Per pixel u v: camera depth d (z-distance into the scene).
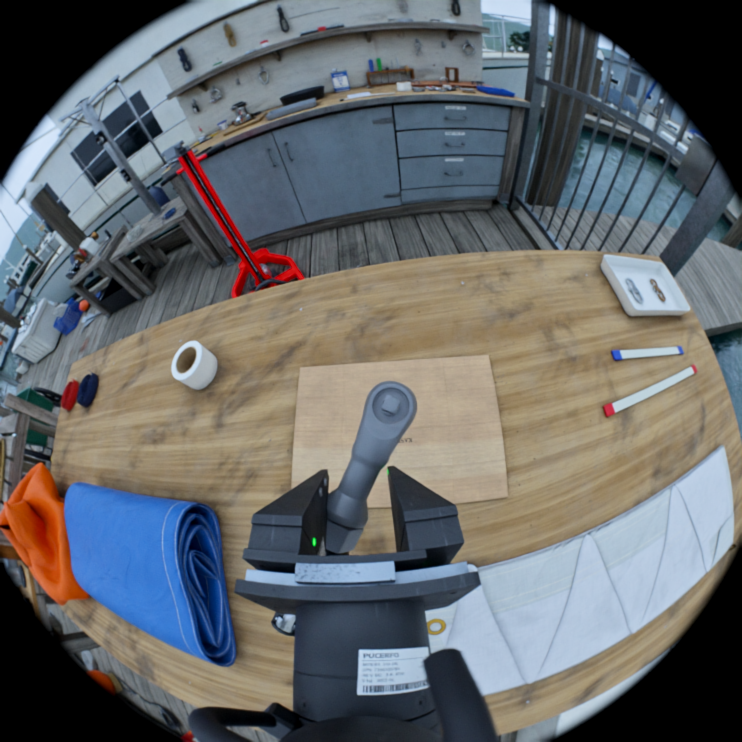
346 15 0.639
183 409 0.433
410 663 0.060
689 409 0.269
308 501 0.130
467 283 0.450
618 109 0.399
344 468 0.351
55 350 2.175
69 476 0.414
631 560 0.205
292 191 1.407
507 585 0.249
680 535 0.183
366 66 1.021
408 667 0.059
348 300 0.470
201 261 1.938
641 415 0.298
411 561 0.092
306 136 1.086
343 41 0.828
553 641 0.187
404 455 0.347
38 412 0.450
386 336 0.428
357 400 0.389
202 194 0.855
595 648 0.156
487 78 1.858
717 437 0.222
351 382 0.402
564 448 0.312
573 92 0.549
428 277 0.467
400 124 1.064
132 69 0.841
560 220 1.560
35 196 0.894
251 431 0.396
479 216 1.645
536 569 0.249
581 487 0.284
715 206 0.221
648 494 0.244
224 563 0.311
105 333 1.891
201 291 1.753
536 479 0.304
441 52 0.894
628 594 0.180
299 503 0.127
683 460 0.241
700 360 0.294
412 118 1.028
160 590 0.219
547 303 0.410
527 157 1.222
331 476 0.349
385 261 1.554
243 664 0.229
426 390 0.379
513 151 1.151
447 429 0.352
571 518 0.270
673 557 0.172
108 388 0.502
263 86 1.053
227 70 0.859
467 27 0.624
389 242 1.624
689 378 0.290
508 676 0.178
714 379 0.266
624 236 1.436
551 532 0.269
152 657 0.215
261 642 0.250
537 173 1.489
